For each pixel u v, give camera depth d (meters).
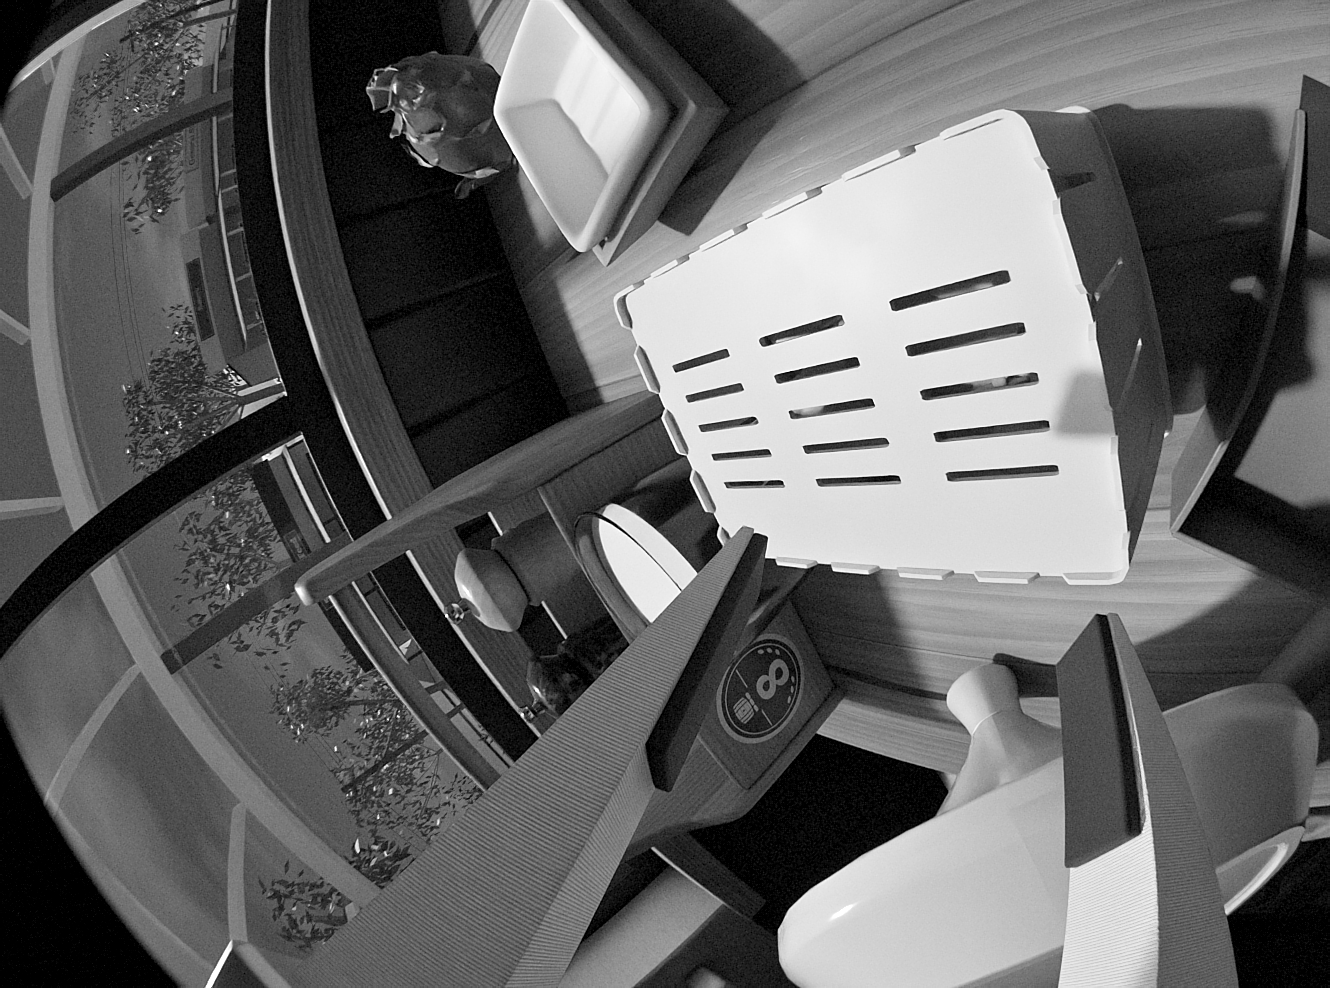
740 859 0.532
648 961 0.409
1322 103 0.074
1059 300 0.075
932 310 0.089
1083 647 0.058
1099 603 0.189
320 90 0.278
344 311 0.298
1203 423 0.132
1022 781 0.090
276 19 0.204
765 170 0.201
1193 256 0.122
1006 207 0.073
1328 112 0.073
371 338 0.336
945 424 0.097
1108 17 0.104
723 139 0.205
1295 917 0.700
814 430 0.118
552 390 0.460
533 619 0.418
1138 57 0.106
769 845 0.574
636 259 0.271
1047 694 0.226
